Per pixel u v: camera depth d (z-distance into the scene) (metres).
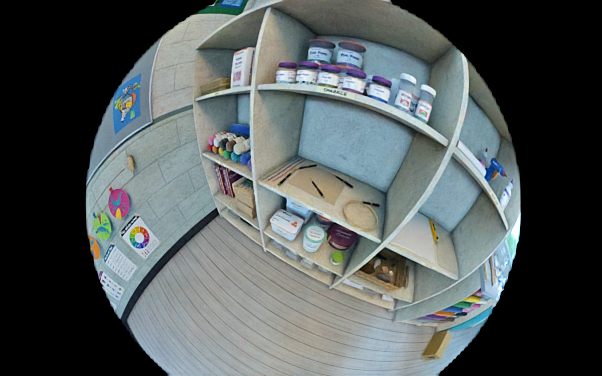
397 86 0.226
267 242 1.009
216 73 0.477
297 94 0.520
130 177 0.312
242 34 0.243
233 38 0.260
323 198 0.562
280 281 0.906
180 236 0.855
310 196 0.562
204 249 0.949
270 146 0.565
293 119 0.607
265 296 0.801
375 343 0.537
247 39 0.316
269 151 0.576
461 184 0.372
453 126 0.140
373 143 0.575
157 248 0.621
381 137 0.537
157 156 0.476
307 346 0.557
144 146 0.351
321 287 0.908
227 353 0.394
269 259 1.023
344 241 0.792
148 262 0.517
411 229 0.500
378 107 0.231
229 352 0.407
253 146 0.474
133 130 0.215
